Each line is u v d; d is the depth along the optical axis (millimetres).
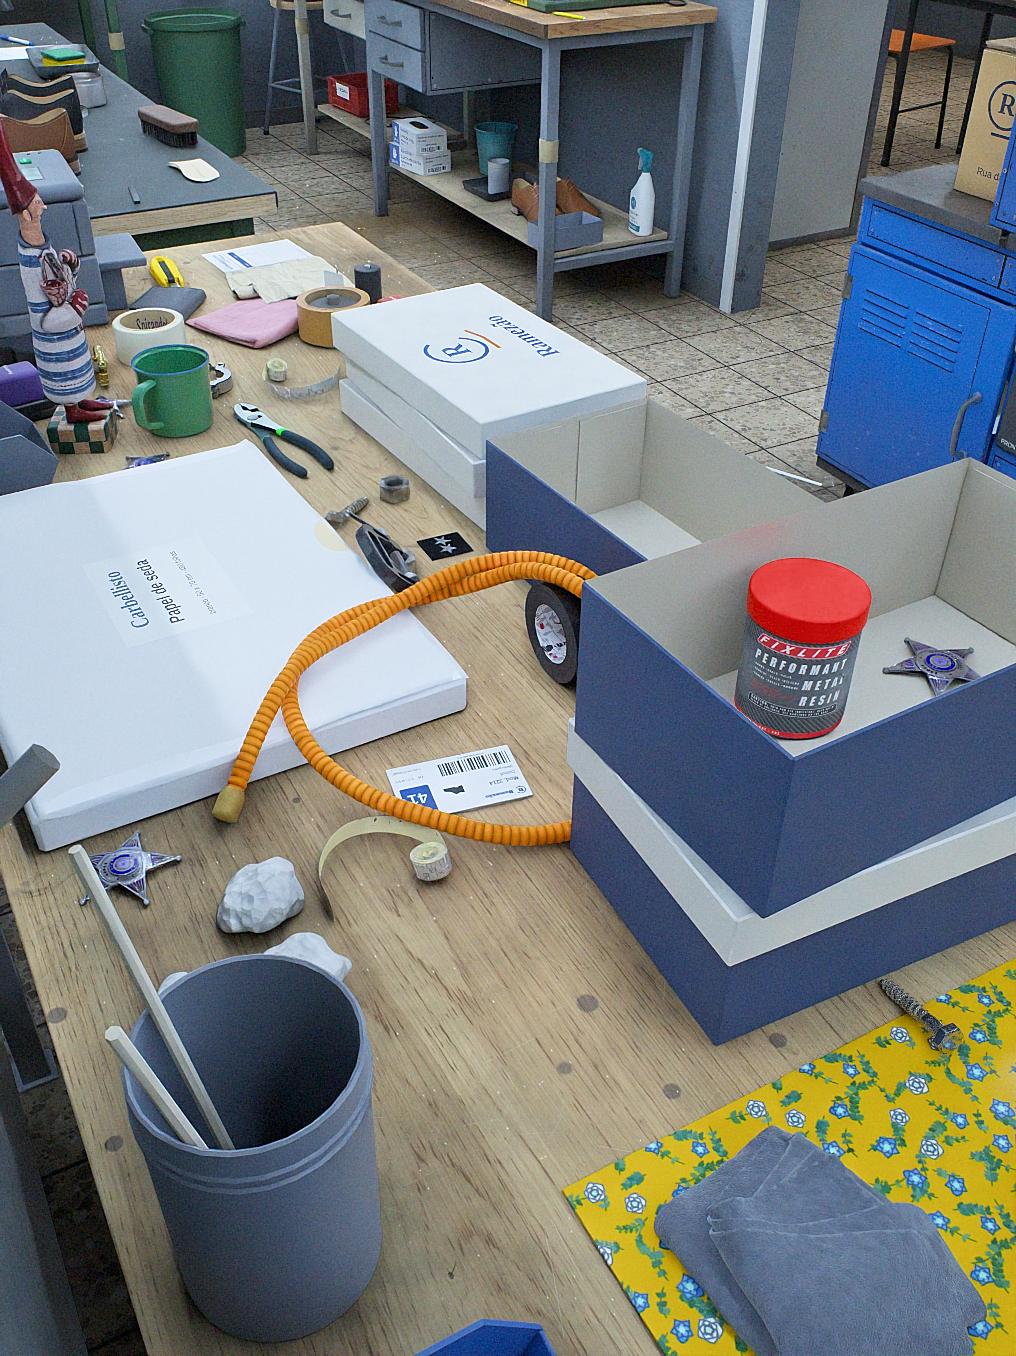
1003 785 753
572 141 4662
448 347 1346
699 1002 769
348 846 905
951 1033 747
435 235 4768
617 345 3900
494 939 835
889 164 5609
